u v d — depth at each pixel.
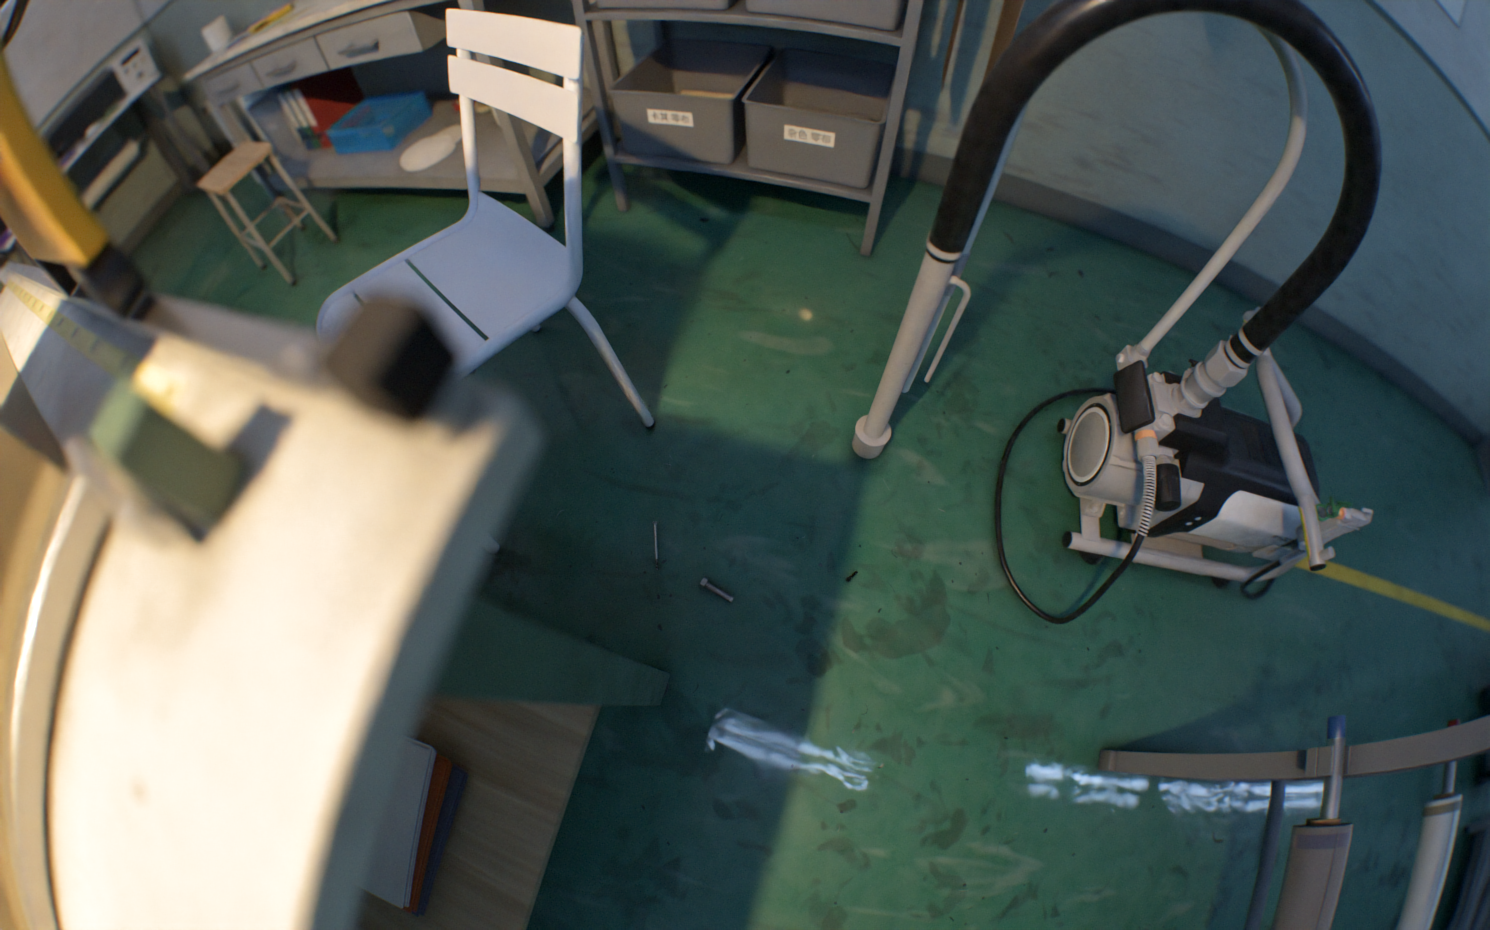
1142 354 0.775
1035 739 0.845
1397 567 0.944
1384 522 1.019
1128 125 1.172
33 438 0.166
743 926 0.706
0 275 0.434
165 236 1.760
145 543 0.143
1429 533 0.986
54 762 0.083
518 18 0.530
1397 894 0.443
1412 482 1.085
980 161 0.488
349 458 0.163
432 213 1.556
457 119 1.517
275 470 0.160
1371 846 0.574
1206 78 0.936
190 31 1.257
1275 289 1.352
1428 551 0.955
